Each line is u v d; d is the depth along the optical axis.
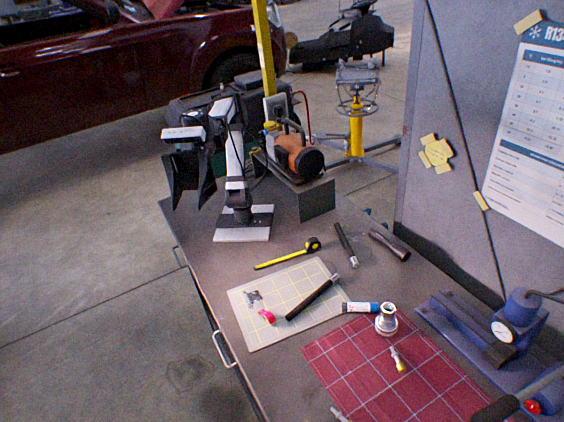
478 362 0.805
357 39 4.836
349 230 1.221
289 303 1.007
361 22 4.767
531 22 0.649
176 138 0.771
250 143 1.833
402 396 0.780
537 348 0.828
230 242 1.241
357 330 0.919
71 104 3.073
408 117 1.027
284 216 1.320
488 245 0.947
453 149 0.931
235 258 1.177
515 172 0.795
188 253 1.220
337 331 0.924
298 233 1.239
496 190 0.855
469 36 0.776
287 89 1.802
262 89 1.767
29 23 3.957
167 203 1.471
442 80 0.881
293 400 0.800
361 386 0.807
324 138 3.041
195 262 1.182
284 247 1.192
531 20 0.648
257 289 1.060
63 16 4.070
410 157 1.084
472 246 0.998
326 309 0.978
